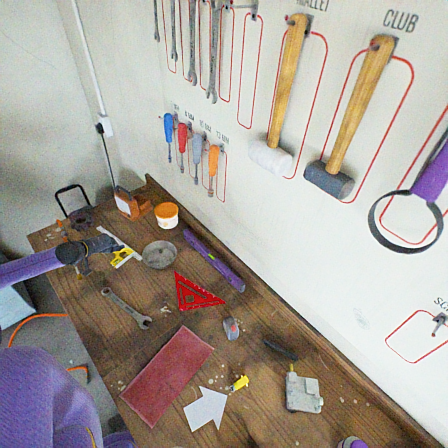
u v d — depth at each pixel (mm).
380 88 481
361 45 474
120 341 1015
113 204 1493
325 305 863
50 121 1763
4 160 1718
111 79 1383
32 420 445
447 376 644
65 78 1688
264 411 893
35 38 1497
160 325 1064
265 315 1115
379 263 644
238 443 834
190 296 1153
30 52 1516
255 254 1038
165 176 1421
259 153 674
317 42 526
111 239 1069
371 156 546
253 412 890
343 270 739
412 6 404
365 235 638
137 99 1268
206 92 756
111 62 1298
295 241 832
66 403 603
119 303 1105
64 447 493
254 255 1046
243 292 1180
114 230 1371
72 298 1117
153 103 1173
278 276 988
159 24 853
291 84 565
